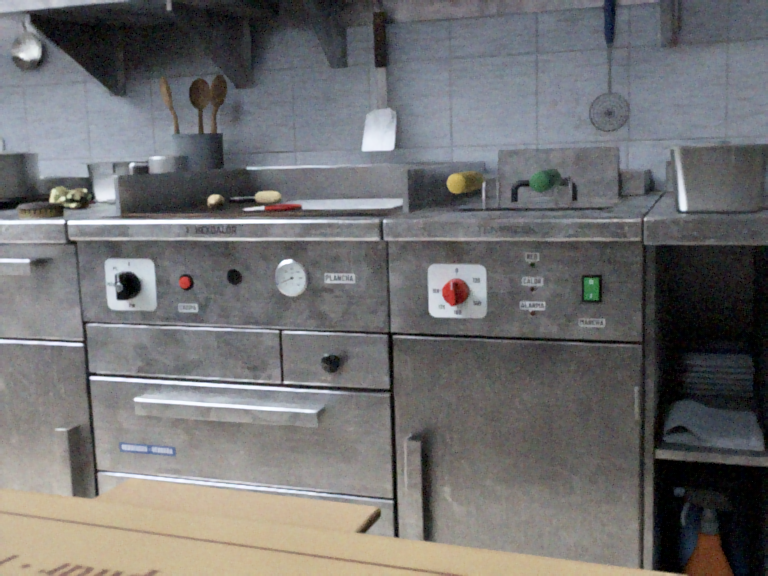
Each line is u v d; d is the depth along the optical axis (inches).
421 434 60.68
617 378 55.99
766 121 77.61
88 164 90.08
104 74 94.31
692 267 80.40
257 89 92.17
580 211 59.22
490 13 83.45
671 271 80.38
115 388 67.92
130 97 96.98
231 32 89.08
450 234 56.92
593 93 81.80
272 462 64.54
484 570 6.04
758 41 76.93
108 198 90.31
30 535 6.85
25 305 69.57
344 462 62.72
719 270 79.72
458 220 56.67
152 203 75.36
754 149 52.87
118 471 68.96
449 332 58.90
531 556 6.26
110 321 67.17
